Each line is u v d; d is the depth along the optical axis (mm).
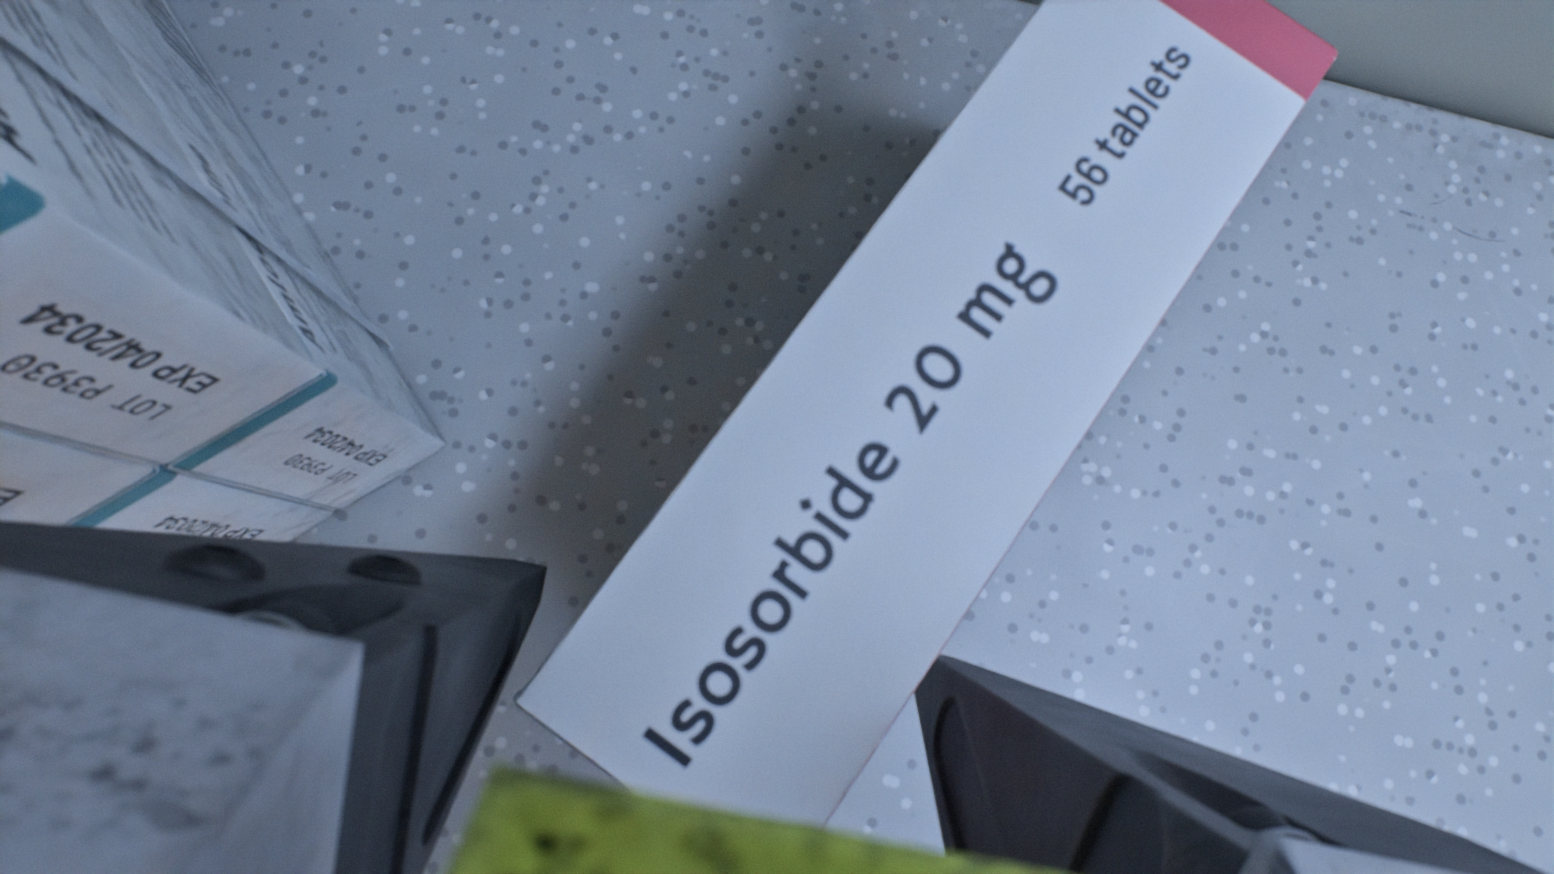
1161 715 143
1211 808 67
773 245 152
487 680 89
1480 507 153
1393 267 159
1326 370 155
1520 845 144
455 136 151
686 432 146
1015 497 91
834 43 159
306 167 149
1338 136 163
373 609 65
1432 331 158
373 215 148
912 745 140
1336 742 145
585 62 155
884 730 86
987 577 89
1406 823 70
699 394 147
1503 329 159
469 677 74
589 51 156
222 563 58
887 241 94
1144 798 61
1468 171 163
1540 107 164
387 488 141
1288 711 145
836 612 87
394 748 58
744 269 151
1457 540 152
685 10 158
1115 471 150
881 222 95
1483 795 145
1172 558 148
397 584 71
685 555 87
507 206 150
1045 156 97
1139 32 100
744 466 89
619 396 146
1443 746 146
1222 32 101
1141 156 98
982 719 90
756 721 85
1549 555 152
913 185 95
